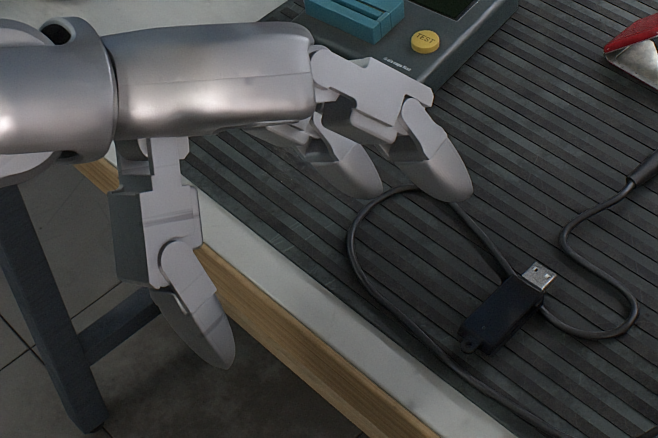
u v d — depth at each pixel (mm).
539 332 475
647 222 507
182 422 1380
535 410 447
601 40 606
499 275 502
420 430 455
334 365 493
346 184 503
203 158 596
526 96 585
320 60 423
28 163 384
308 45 419
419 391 468
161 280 415
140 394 1423
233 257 544
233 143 599
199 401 1399
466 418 453
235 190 573
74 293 1571
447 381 467
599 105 570
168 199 417
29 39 389
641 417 433
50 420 1415
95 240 1640
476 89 597
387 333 491
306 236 543
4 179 380
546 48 609
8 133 374
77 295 1567
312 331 504
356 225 537
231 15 686
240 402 1387
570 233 512
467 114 583
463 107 589
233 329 1476
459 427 451
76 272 1599
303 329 505
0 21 388
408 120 440
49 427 1407
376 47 604
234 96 404
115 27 698
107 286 1570
